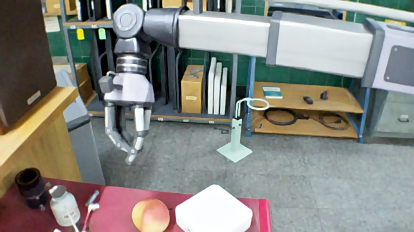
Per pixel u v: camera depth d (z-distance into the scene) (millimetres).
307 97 2430
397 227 1582
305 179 1994
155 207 606
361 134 2371
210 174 2047
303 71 2859
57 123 986
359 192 1863
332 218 1684
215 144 2351
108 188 753
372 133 2404
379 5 2422
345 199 1815
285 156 2219
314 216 1705
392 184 1913
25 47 470
